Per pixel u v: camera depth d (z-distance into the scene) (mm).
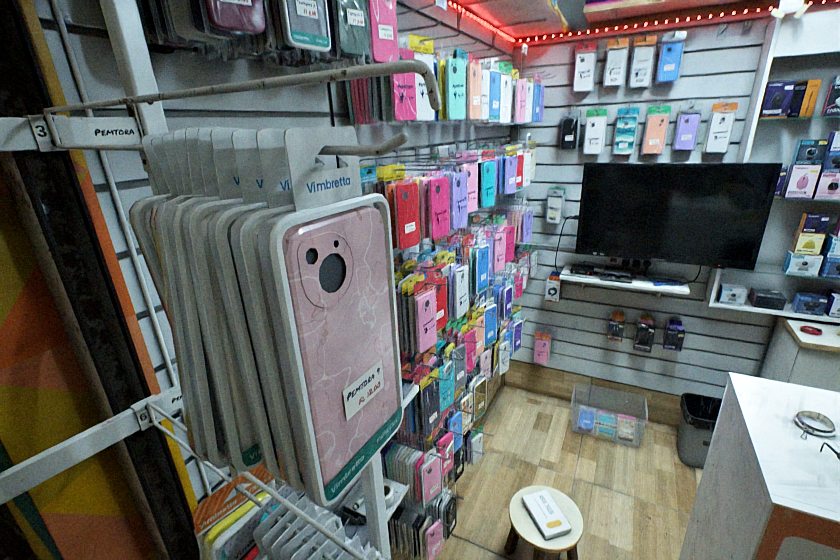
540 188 2352
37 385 538
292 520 424
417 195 1063
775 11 1532
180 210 218
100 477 621
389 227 258
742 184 1760
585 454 2297
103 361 602
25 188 467
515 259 2342
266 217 200
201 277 221
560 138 2215
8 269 497
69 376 568
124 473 647
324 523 404
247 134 212
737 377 955
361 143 1096
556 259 2451
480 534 1872
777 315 2060
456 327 1535
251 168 218
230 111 750
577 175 2240
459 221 1252
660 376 2409
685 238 1925
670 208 1911
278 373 223
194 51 677
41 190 513
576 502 2010
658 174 1887
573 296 2482
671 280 2110
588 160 2190
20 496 572
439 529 1469
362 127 1090
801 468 704
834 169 1666
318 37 617
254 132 215
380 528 478
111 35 446
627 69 1977
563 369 2679
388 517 1207
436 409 1273
